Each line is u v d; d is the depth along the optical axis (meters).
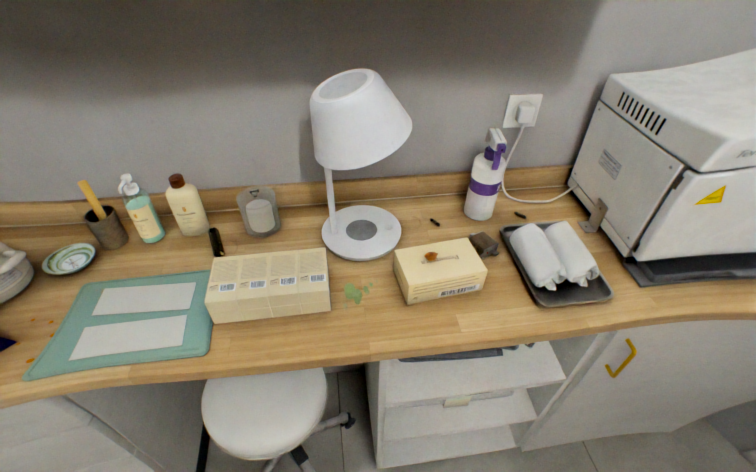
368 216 0.951
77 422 0.756
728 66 0.815
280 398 1.017
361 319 0.752
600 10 0.784
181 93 0.794
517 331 0.735
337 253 0.859
